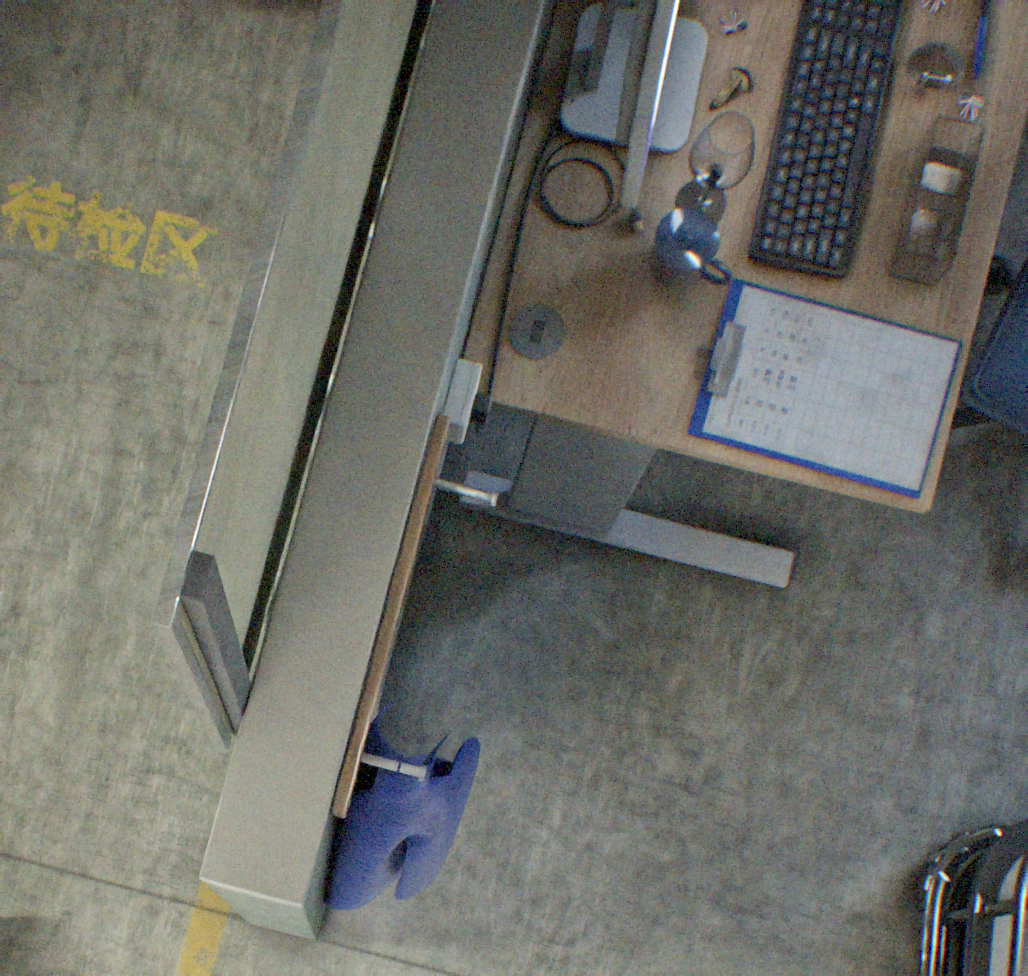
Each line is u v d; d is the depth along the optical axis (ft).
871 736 11.369
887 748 11.358
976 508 11.471
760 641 11.446
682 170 9.268
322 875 9.034
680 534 11.392
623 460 9.985
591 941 11.319
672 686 11.441
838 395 9.123
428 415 7.629
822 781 11.355
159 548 11.637
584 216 9.266
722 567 11.367
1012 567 11.430
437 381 7.640
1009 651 11.384
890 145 9.241
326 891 10.119
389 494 7.605
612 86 9.280
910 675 11.393
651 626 11.479
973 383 10.044
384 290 7.683
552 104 9.324
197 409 11.709
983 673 11.378
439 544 11.574
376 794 8.087
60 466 11.708
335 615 7.568
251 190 11.824
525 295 9.240
